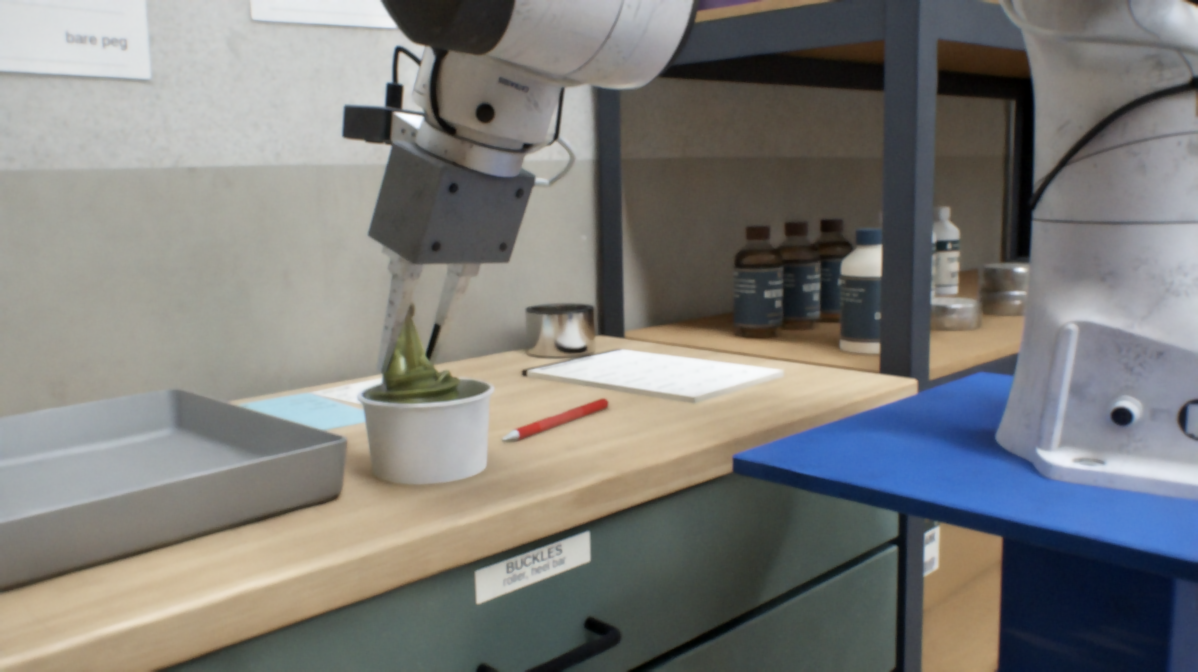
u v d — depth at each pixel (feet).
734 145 4.924
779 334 4.229
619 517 2.441
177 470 2.420
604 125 4.192
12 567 1.749
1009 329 4.207
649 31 1.776
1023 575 2.106
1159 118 1.826
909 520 3.421
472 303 3.929
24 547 1.757
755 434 2.717
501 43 1.705
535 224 4.110
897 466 1.998
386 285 3.658
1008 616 2.141
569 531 2.331
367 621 1.978
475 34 1.656
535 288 4.142
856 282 3.704
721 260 4.938
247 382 3.330
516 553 2.226
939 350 3.780
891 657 3.425
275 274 3.362
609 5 1.711
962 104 6.429
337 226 3.501
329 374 3.534
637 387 3.178
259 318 3.338
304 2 3.335
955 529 4.636
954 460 2.028
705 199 4.814
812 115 5.340
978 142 6.622
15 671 1.513
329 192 3.468
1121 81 1.850
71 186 2.910
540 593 2.287
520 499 2.183
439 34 1.641
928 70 3.230
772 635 2.930
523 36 1.694
